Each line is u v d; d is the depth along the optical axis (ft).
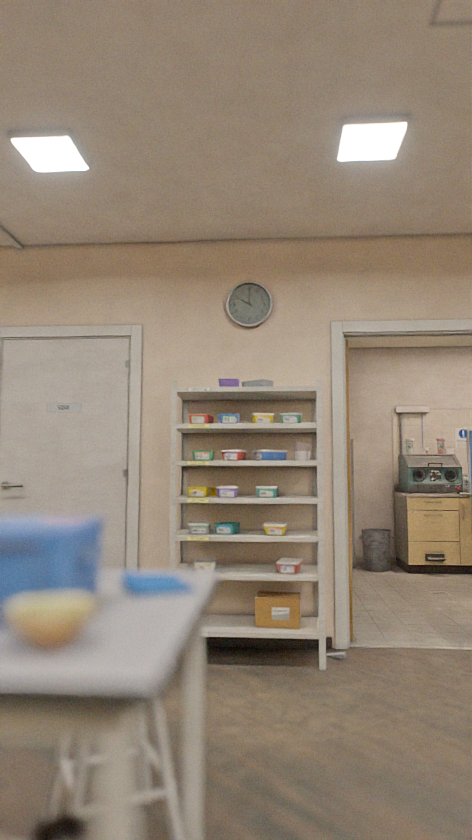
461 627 13.234
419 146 8.973
